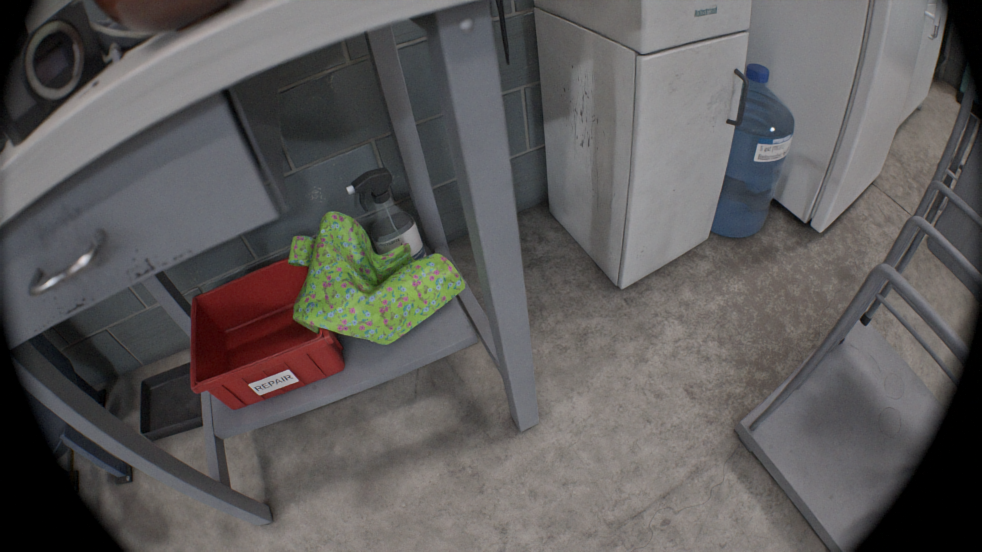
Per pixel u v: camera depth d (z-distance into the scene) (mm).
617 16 708
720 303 1035
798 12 878
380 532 719
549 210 1369
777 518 593
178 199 289
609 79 815
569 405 907
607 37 766
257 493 778
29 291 214
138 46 289
